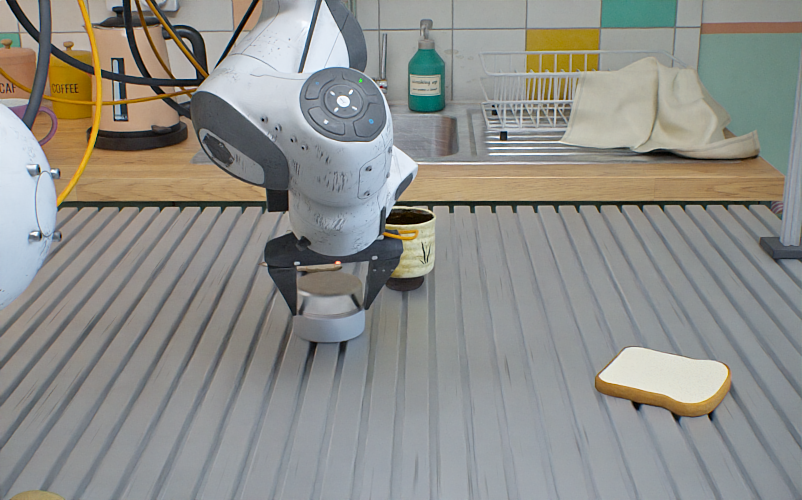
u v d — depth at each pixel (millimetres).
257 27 928
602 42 2205
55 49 822
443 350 1134
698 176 1665
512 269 1371
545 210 1619
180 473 902
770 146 2267
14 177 458
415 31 2216
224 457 926
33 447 959
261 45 903
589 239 1485
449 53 2227
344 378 1072
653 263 1412
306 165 863
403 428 973
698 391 1004
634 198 1679
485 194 1689
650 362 1067
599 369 1084
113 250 1468
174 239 1510
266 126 867
